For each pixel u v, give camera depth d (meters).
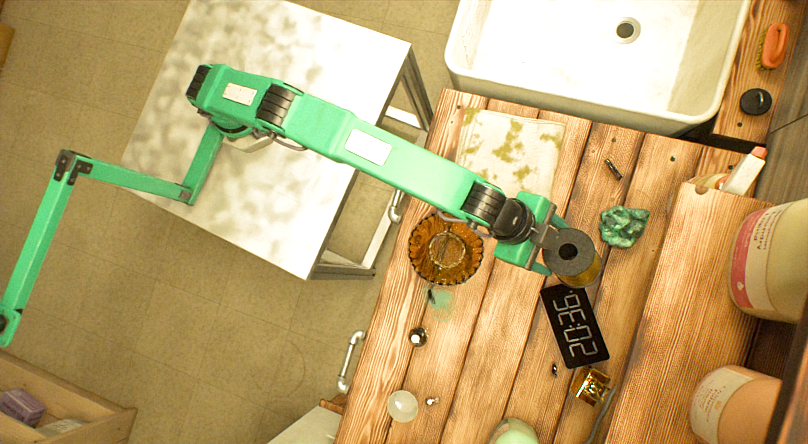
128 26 2.607
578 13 1.542
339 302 2.203
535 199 0.909
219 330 2.330
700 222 0.704
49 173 2.646
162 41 2.548
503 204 0.847
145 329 2.425
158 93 1.527
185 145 1.488
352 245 2.212
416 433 1.213
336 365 2.181
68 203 2.600
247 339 2.292
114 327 2.467
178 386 2.355
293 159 1.400
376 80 1.361
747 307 0.649
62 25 2.713
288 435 1.524
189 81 1.504
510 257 0.907
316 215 1.369
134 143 1.531
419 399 1.218
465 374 1.197
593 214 1.161
